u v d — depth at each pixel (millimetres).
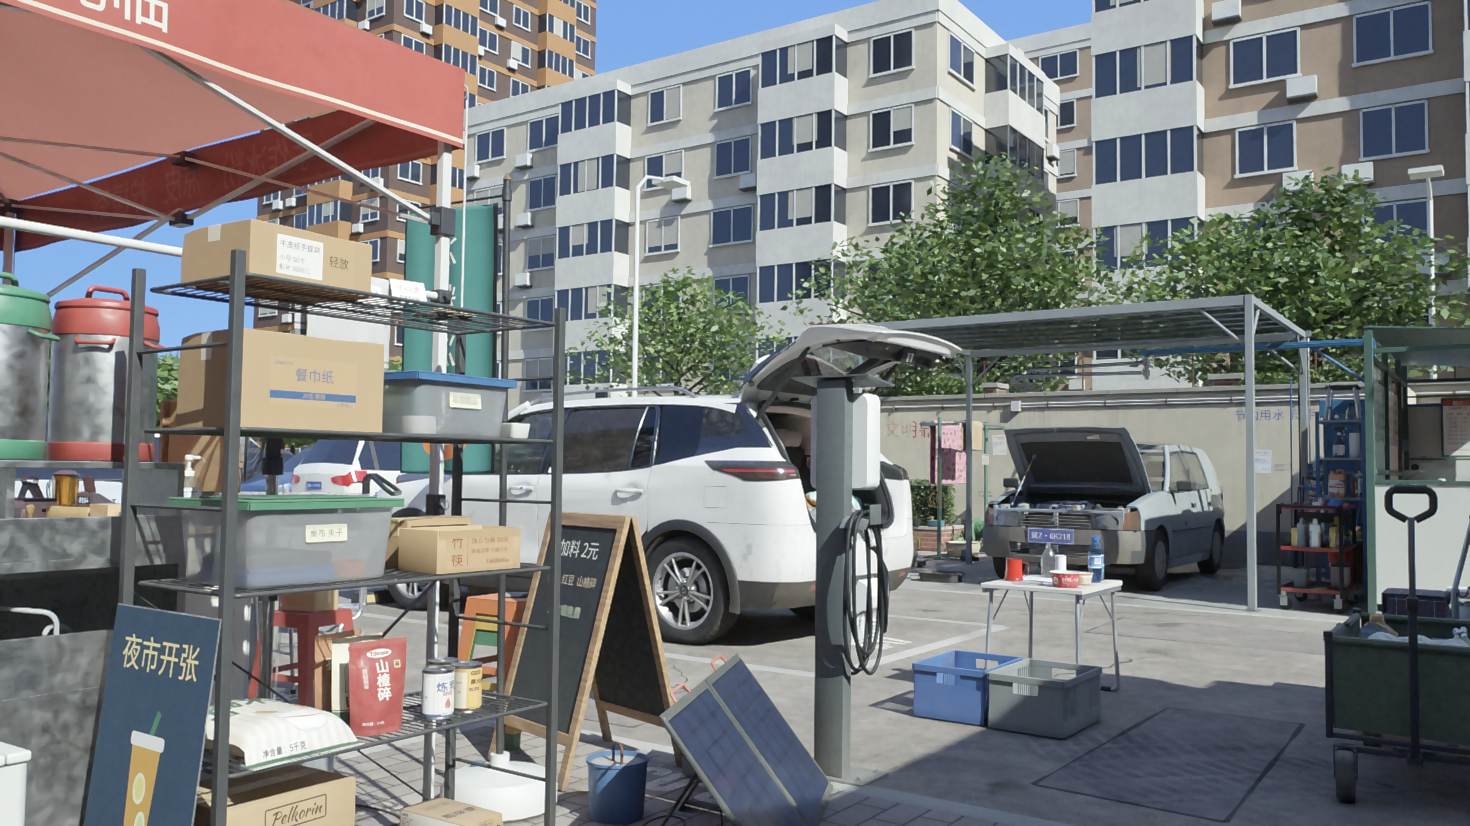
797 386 7546
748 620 8122
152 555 2515
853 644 7045
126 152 3901
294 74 2812
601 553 3991
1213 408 14333
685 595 6981
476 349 3714
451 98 3218
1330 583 9745
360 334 2961
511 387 2770
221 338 2247
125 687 2245
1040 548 10540
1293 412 13791
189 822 2044
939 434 14211
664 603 7082
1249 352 9152
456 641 3026
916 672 4963
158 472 2635
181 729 2107
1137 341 12067
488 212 3721
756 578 6643
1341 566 8934
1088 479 11189
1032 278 16268
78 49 3541
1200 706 5269
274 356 2268
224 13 2659
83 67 3646
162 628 2201
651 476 7157
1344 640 3783
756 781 3185
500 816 2759
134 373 2335
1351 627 4279
